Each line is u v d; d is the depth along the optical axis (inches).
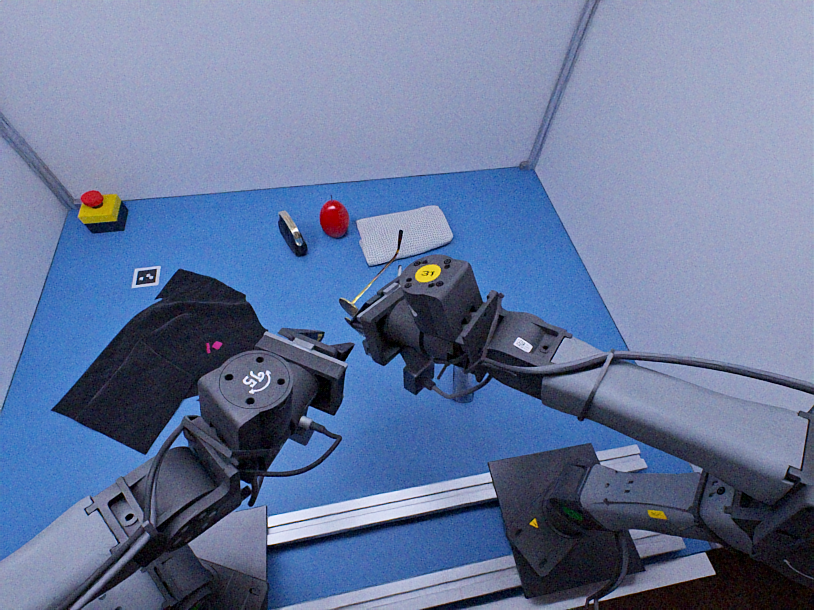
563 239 40.32
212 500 13.03
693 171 25.96
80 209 36.46
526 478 26.56
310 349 17.56
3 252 31.05
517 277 37.54
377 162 41.83
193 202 40.50
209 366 31.41
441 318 15.63
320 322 34.03
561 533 24.43
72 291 34.45
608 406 13.43
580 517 21.23
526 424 30.31
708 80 24.26
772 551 12.35
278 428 13.89
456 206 42.04
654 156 28.84
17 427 28.52
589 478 20.42
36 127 33.16
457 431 29.78
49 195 36.84
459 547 25.92
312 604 22.76
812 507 10.19
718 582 56.65
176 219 39.22
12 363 30.49
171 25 29.08
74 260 36.12
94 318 33.21
